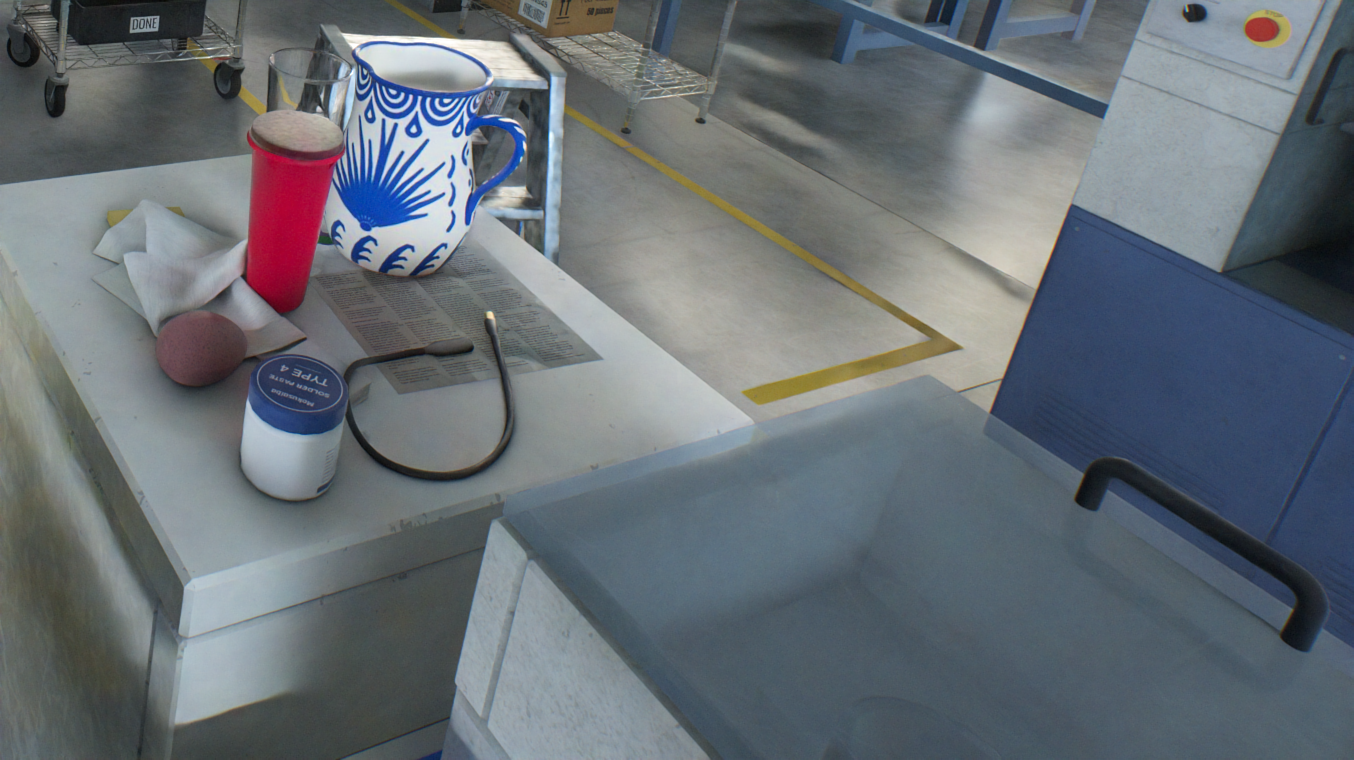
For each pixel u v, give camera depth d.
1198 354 2.061
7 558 1.184
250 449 0.866
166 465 0.887
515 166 1.113
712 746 0.535
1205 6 2.016
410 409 0.976
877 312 3.015
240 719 0.853
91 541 0.952
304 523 0.846
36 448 1.074
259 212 1.049
